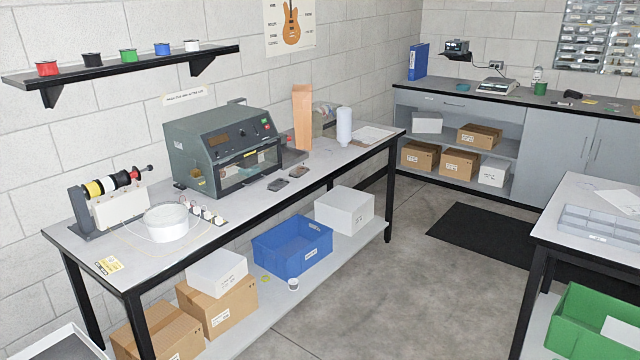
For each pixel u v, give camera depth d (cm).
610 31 285.8
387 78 357.2
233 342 197.1
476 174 375.2
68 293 183.1
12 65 146.0
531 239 152.5
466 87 331.8
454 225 317.4
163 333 182.0
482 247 291.1
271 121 201.5
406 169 388.1
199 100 211.3
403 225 319.6
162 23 185.4
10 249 160.4
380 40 332.6
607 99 304.2
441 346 214.8
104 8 164.8
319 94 288.1
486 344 215.4
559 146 298.1
